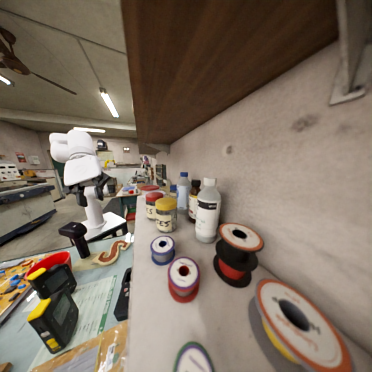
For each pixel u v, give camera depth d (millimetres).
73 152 297
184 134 446
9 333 229
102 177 337
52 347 190
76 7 838
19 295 292
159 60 119
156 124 331
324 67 100
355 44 68
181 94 183
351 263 96
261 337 100
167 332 106
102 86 1821
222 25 85
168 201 283
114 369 160
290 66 120
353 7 54
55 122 2791
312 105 112
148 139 534
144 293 142
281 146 145
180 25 86
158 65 126
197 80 150
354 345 93
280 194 152
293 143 132
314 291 122
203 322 114
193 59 118
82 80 1661
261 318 114
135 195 1477
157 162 1262
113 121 3379
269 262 173
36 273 236
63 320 212
